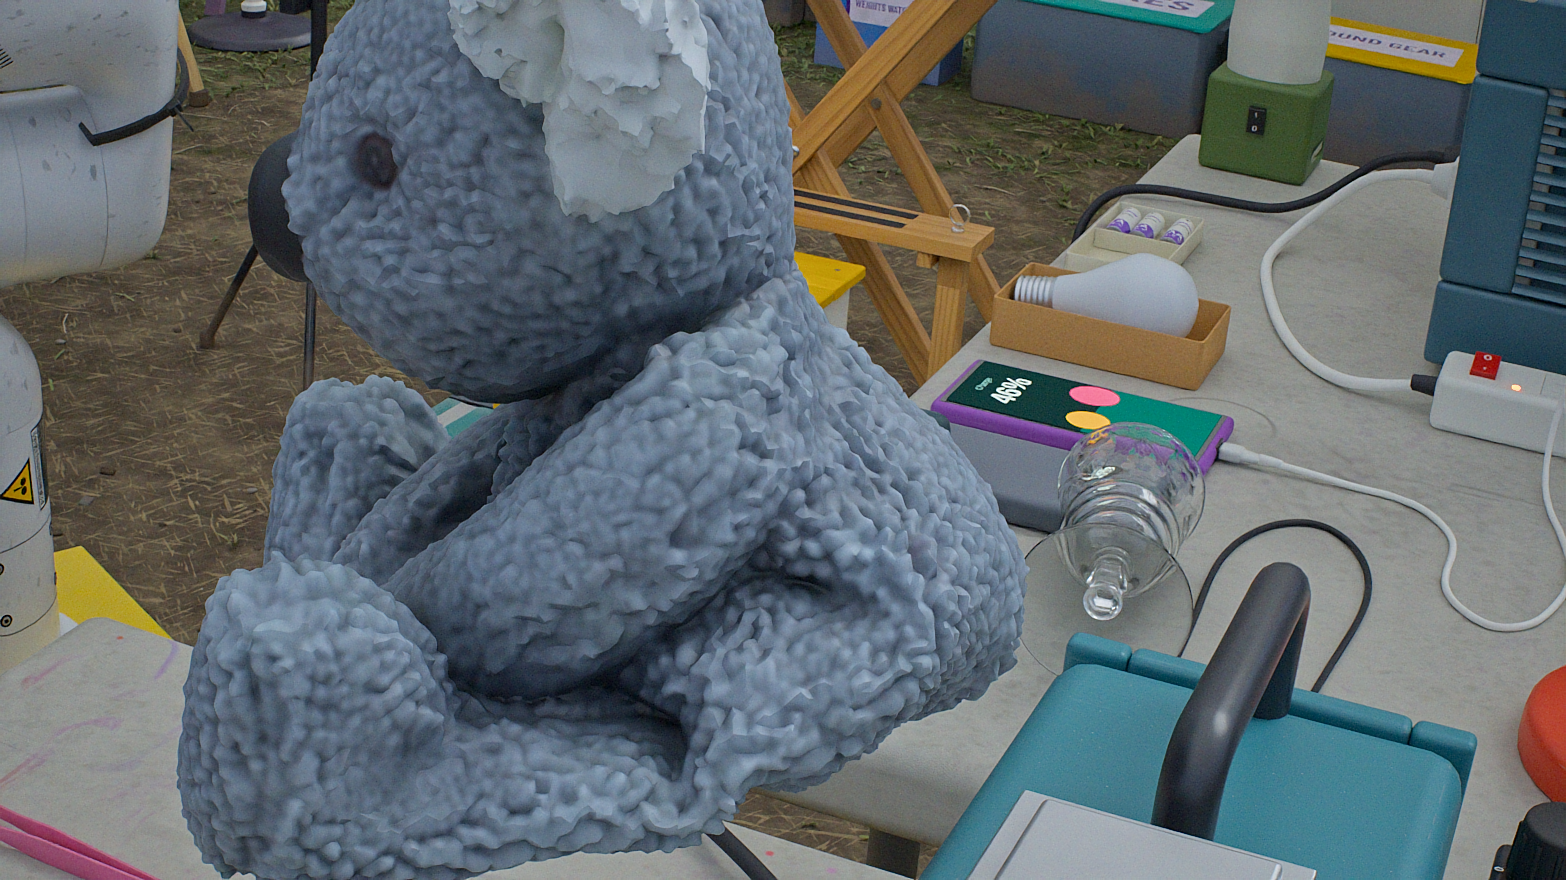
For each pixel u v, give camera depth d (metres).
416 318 0.424
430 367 0.435
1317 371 1.259
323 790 0.396
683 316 0.428
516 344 0.427
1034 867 0.473
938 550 0.439
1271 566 0.591
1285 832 0.560
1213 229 1.501
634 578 0.418
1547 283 1.238
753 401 0.420
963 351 1.257
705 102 0.384
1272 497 1.103
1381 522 1.086
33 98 1.033
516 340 0.426
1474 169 1.222
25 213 1.010
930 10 2.742
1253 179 1.622
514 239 0.409
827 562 0.431
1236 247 1.469
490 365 0.430
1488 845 0.822
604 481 0.411
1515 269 1.235
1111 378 1.234
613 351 0.432
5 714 0.825
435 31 0.404
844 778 0.873
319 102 0.425
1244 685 0.532
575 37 0.373
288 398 2.929
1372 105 4.253
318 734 0.391
